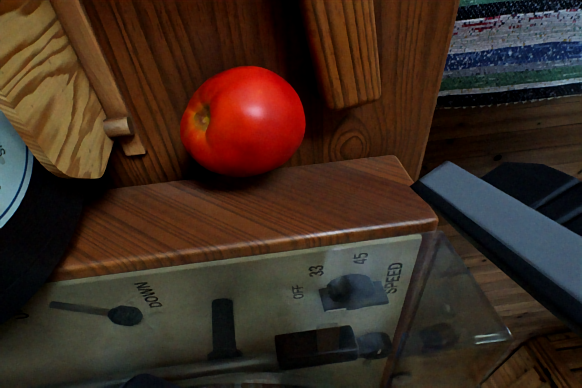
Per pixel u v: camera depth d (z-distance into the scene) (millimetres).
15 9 149
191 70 217
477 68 1052
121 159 255
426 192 56
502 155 1313
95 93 213
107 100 217
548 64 1070
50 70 168
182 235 217
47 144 154
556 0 943
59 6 180
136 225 226
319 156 274
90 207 241
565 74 1101
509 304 2176
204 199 240
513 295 2099
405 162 288
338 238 214
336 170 253
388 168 251
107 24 194
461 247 1693
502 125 1216
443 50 226
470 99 1124
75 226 208
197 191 246
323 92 207
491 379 3057
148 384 75
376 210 222
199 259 212
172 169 266
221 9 196
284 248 214
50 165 157
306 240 212
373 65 197
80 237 221
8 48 140
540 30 994
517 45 1017
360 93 207
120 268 210
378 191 234
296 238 211
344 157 277
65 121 173
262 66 220
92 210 239
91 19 192
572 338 2563
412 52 225
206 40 206
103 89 212
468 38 986
